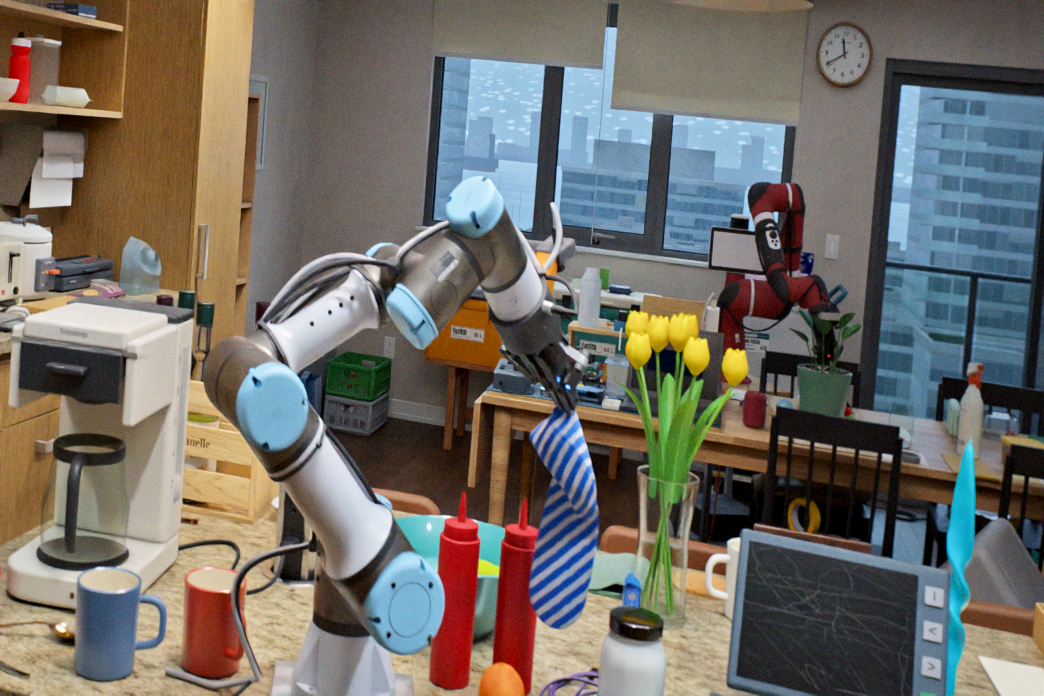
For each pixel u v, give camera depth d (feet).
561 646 5.785
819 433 12.733
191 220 15.611
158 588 5.981
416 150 25.254
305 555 6.257
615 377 15.732
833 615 5.332
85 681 4.952
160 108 15.704
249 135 20.287
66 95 15.257
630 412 13.987
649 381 14.680
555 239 4.793
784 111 23.051
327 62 25.791
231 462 7.078
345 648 4.719
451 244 4.392
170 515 6.156
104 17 15.843
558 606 5.065
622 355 22.264
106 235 15.972
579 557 5.026
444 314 4.358
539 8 24.392
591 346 22.425
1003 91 22.282
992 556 8.999
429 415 25.237
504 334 4.644
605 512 20.288
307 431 4.216
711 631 6.161
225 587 5.303
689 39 23.547
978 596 8.986
